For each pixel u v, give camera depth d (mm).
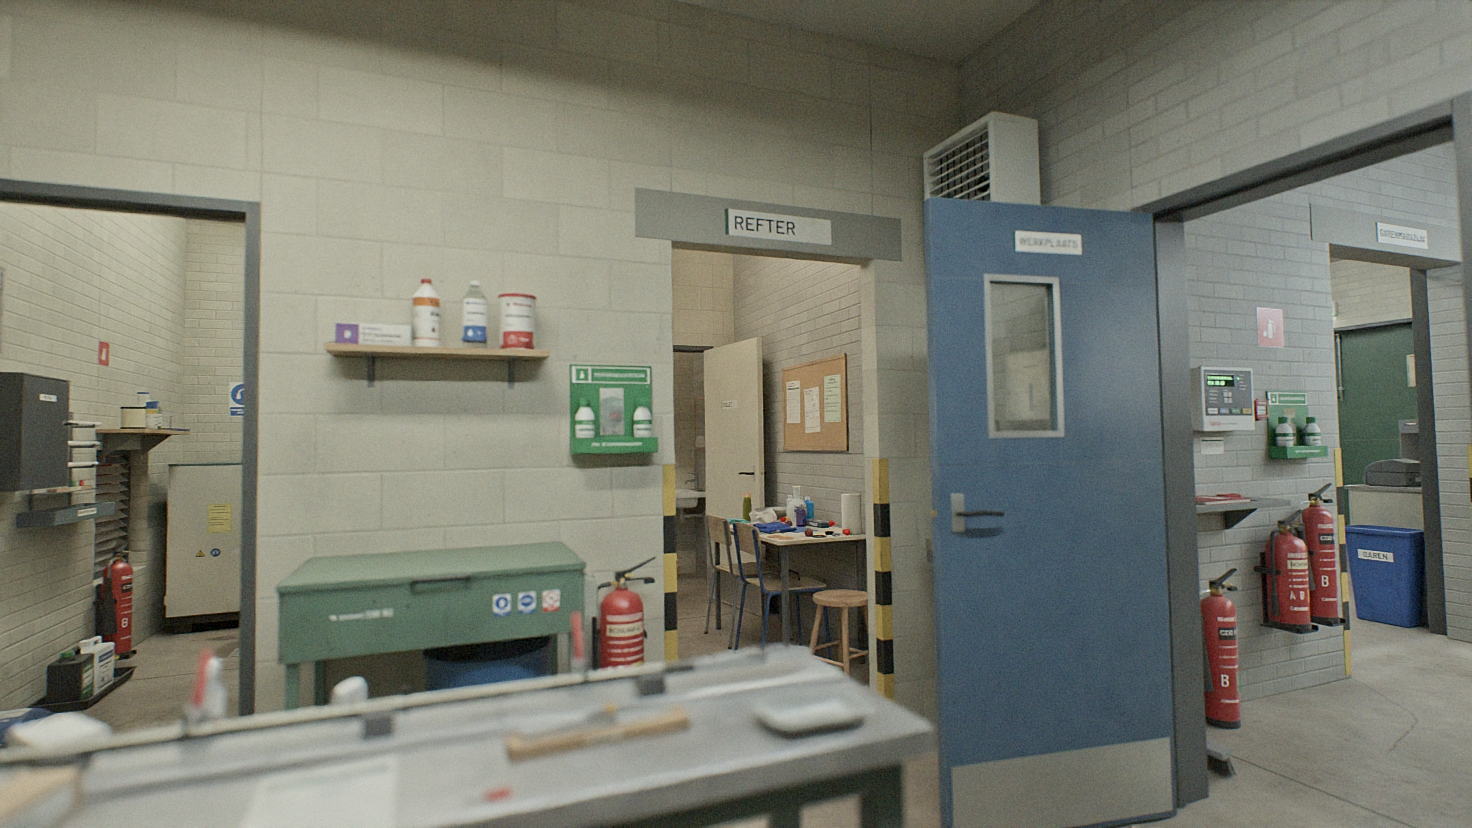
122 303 4601
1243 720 3250
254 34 2407
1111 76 2693
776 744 968
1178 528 2568
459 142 2633
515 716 1040
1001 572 2313
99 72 2246
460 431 2589
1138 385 2472
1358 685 3675
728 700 1136
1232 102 2278
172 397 5443
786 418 5232
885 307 3287
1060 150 2916
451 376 2587
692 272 6112
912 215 3366
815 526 4554
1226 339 3545
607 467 2781
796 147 3154
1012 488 2336
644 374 2841
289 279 2412
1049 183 2969
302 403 2410
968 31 3236
